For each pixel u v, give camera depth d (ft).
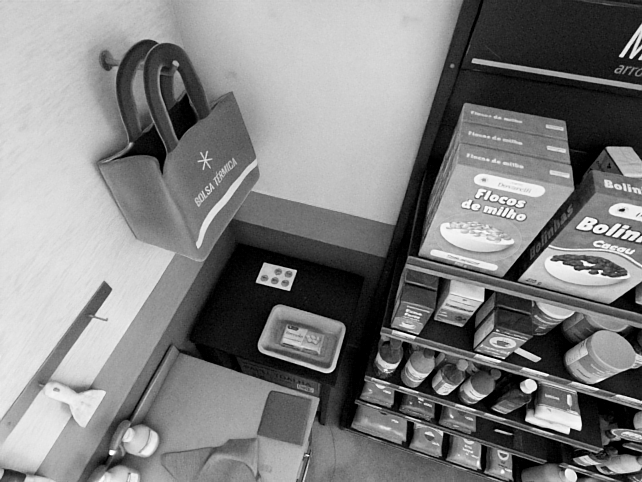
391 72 2.889
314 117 3.430
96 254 2.877
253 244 5.526
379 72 2.917
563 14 2.081
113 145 2.763
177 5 2.980
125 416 3.854
